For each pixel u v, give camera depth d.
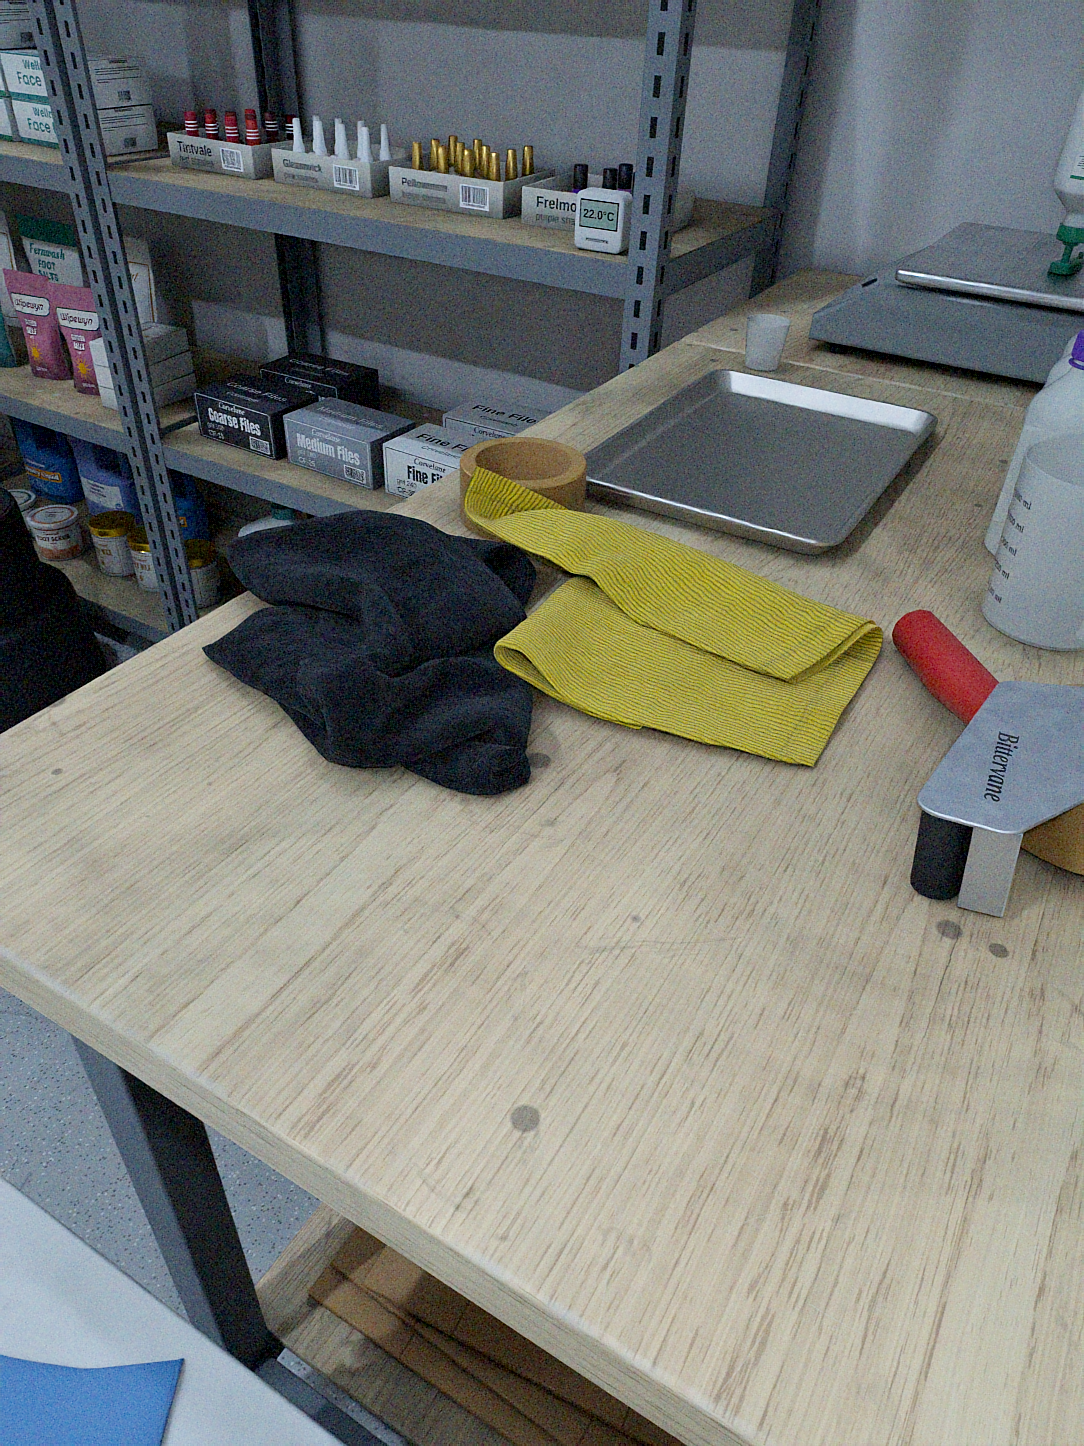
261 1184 1.295
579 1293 0.344
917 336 1.123
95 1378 0.458
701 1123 0.396
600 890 0.493
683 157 1.550
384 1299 0.941
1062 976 0.460
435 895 0.487
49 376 2.067
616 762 0.571
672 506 0.802
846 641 0.650
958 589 0.745
